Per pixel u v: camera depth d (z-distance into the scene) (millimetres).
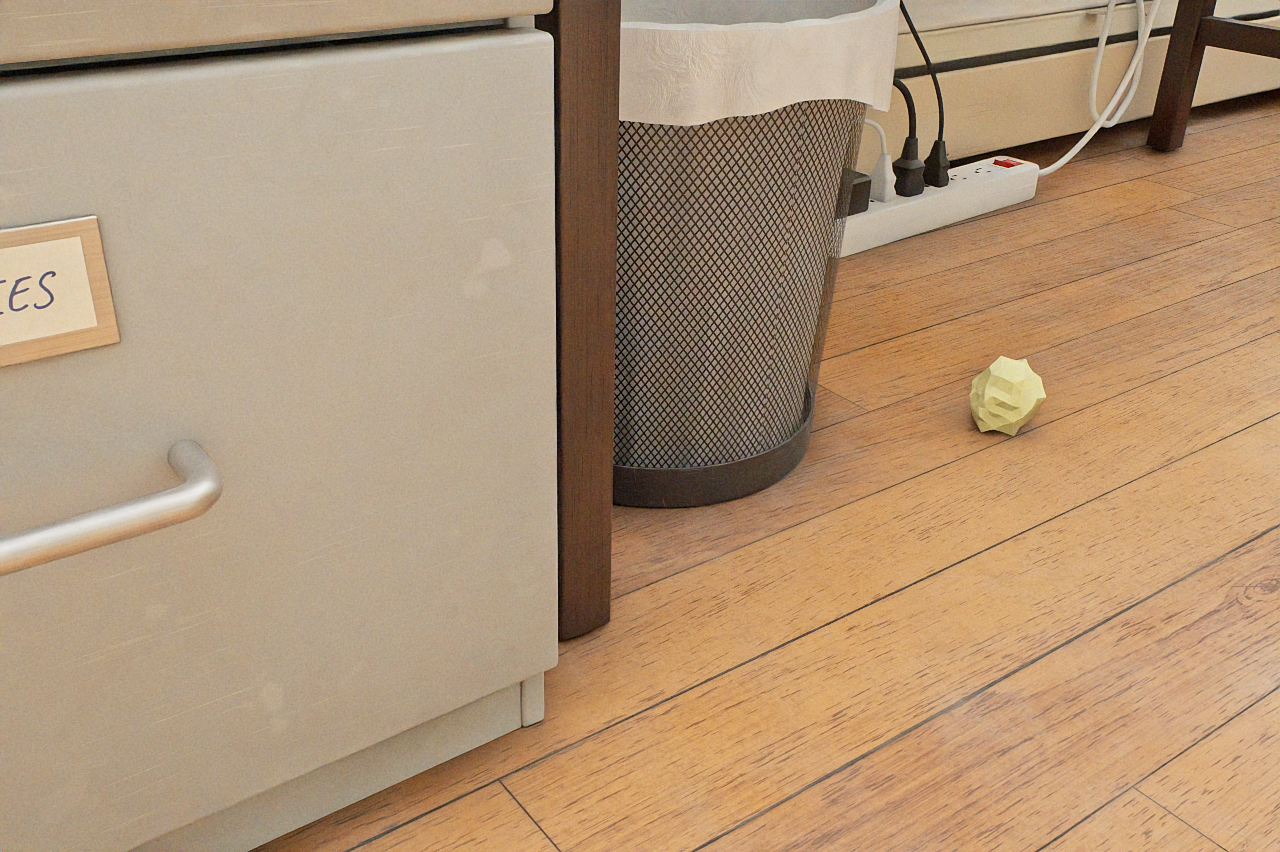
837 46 638
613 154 537
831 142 685
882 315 1050
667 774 564
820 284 779
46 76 350
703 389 724
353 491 453
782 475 798
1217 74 1629
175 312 387
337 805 538
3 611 393
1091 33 1453
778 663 636
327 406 433
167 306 385
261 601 449
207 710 454
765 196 672
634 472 751
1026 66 1392
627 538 735
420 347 446
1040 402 852
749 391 751
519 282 461
